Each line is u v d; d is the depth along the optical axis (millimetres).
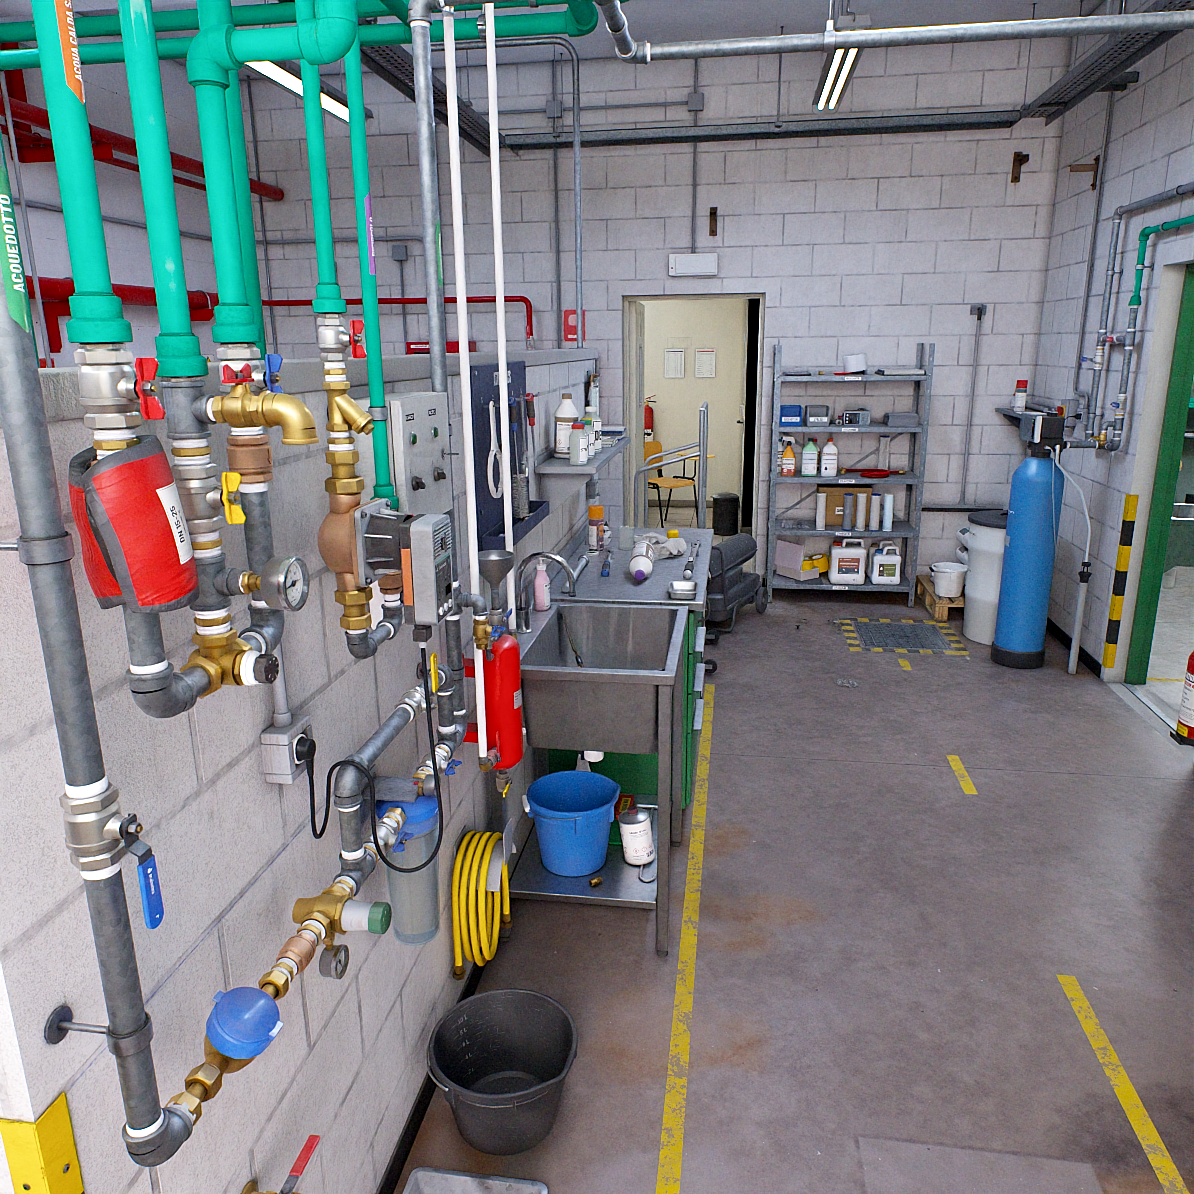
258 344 1910
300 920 1376
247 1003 1143
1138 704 4537
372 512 1429
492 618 2274
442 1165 2033
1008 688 4766
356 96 1425
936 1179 1984
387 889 1903
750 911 2926
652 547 3581
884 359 6238
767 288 6235
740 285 6256
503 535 2607
